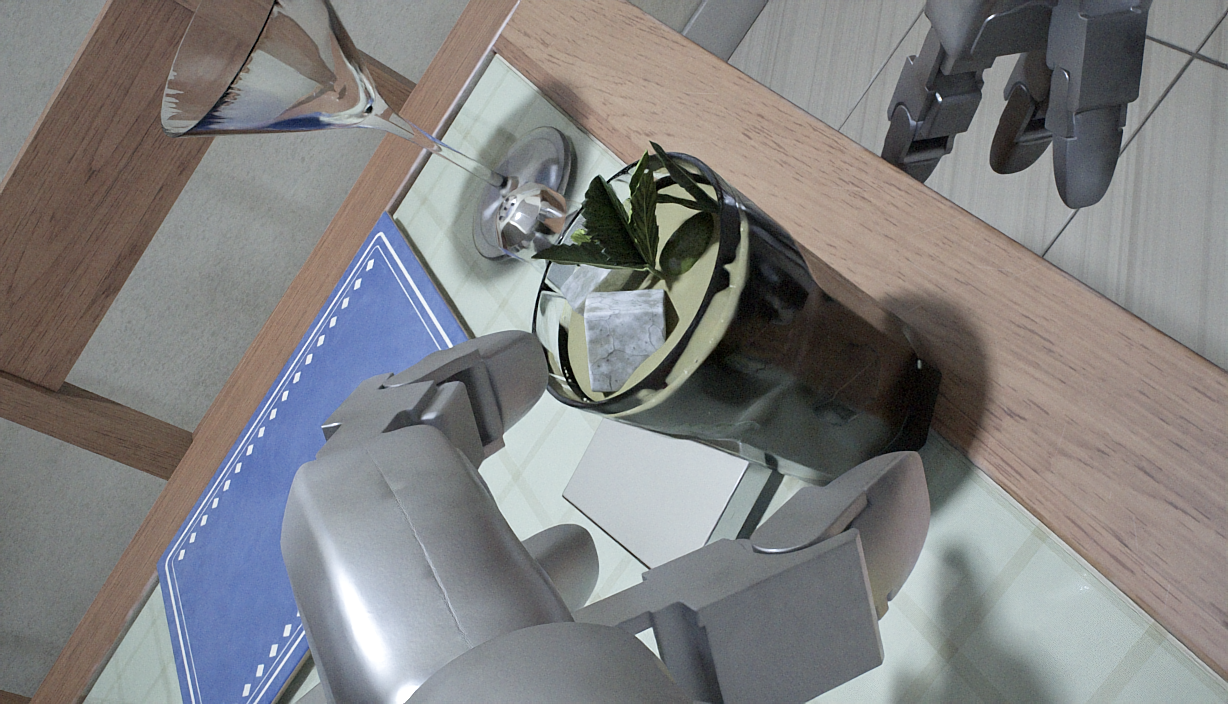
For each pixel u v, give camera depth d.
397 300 0.780
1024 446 0.424
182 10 0.958
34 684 1.986
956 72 0.519
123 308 1.764
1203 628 0.360
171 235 1.743
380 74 1.016
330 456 0.251
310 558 0.225
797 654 0.231
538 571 0.218
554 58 0.758
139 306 1.772
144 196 1.014
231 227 1.772
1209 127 1.299
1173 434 0.387
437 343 0.724
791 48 1.849
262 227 1.790
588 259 0.403
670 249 0.406
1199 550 0.368
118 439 1.095
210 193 1.738
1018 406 0.431
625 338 0.401
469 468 0.242
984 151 1.507
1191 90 1.330
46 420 1.068
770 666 0.229
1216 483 0.372
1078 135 0.495
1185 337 1.233
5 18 1.539
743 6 1.918
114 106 0.975
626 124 0.674
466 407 0.298
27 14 1.546
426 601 0.207
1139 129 1.362
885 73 1.682
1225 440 0.375
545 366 0.344
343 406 0.295
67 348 1.053
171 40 0.966
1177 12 1.378
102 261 1.028
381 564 0.213
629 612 0.226
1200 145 1.298
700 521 0.504
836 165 0.542
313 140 1.761
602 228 0.393
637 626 0.225
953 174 1.529
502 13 0.831
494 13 0.840
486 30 0.839
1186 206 1.284
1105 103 0.486
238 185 1.748
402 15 1.730
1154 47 1.383
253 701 0.728
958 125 0.547
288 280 1.843
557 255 0.399
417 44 1.757
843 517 0.245
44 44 1.569
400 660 0.200
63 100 0.963
